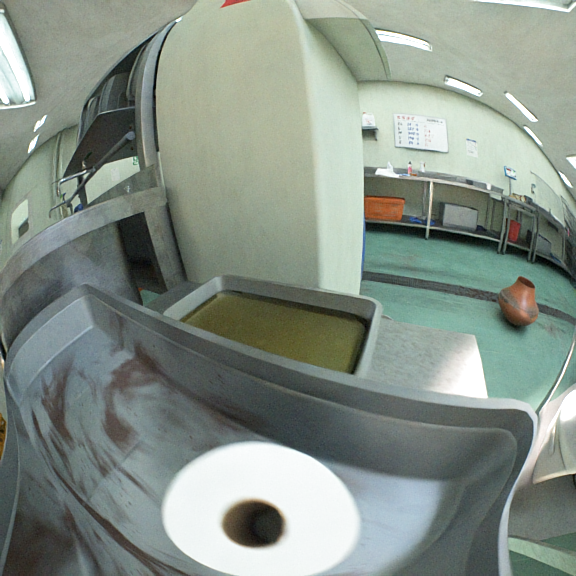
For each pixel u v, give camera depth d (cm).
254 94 28.9
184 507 5.5
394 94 226.6
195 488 6.5
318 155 31.3
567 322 64.7
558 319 79.5
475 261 193.8
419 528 5.6
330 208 39.6
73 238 28.0
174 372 18.0
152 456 12.3
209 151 38.7
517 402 6.0
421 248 234.3
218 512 5.5
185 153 41.3
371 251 232.8
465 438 7.7
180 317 33.3
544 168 95.8
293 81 25.3
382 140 280.1
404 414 9.3
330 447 11.9
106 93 38.6
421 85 192.6
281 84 26.2
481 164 215.0
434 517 5.9
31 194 160.6
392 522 7.1
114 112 31.7
